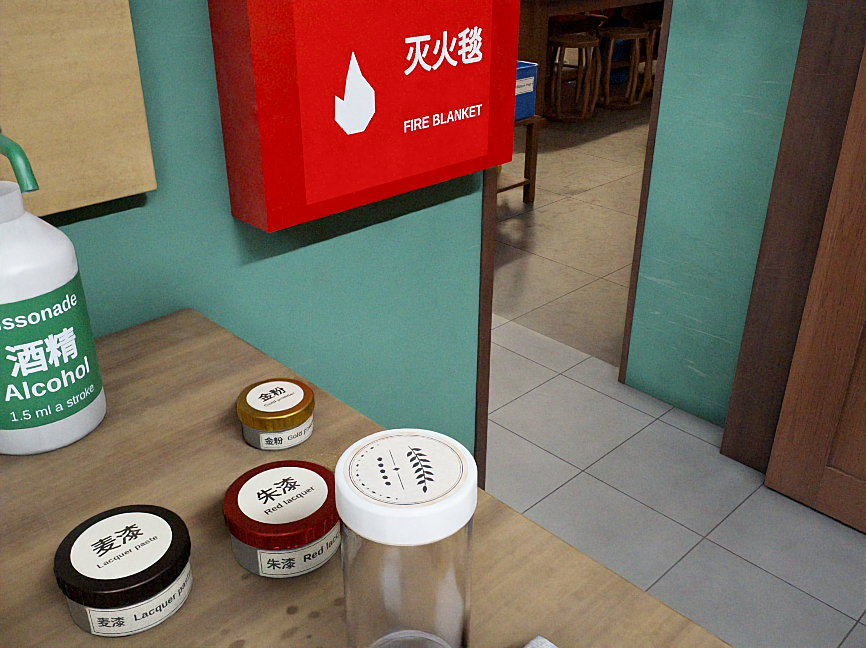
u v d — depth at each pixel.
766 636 1.439
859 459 1.629
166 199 0.597
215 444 0.475
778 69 1.641
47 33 0.487
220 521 0.417
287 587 0.377
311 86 0.591
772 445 1.805
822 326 1.589
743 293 1.851
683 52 1.773
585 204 3.464
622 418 2.041
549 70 5.210
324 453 0.468
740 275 1.842
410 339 0.835
